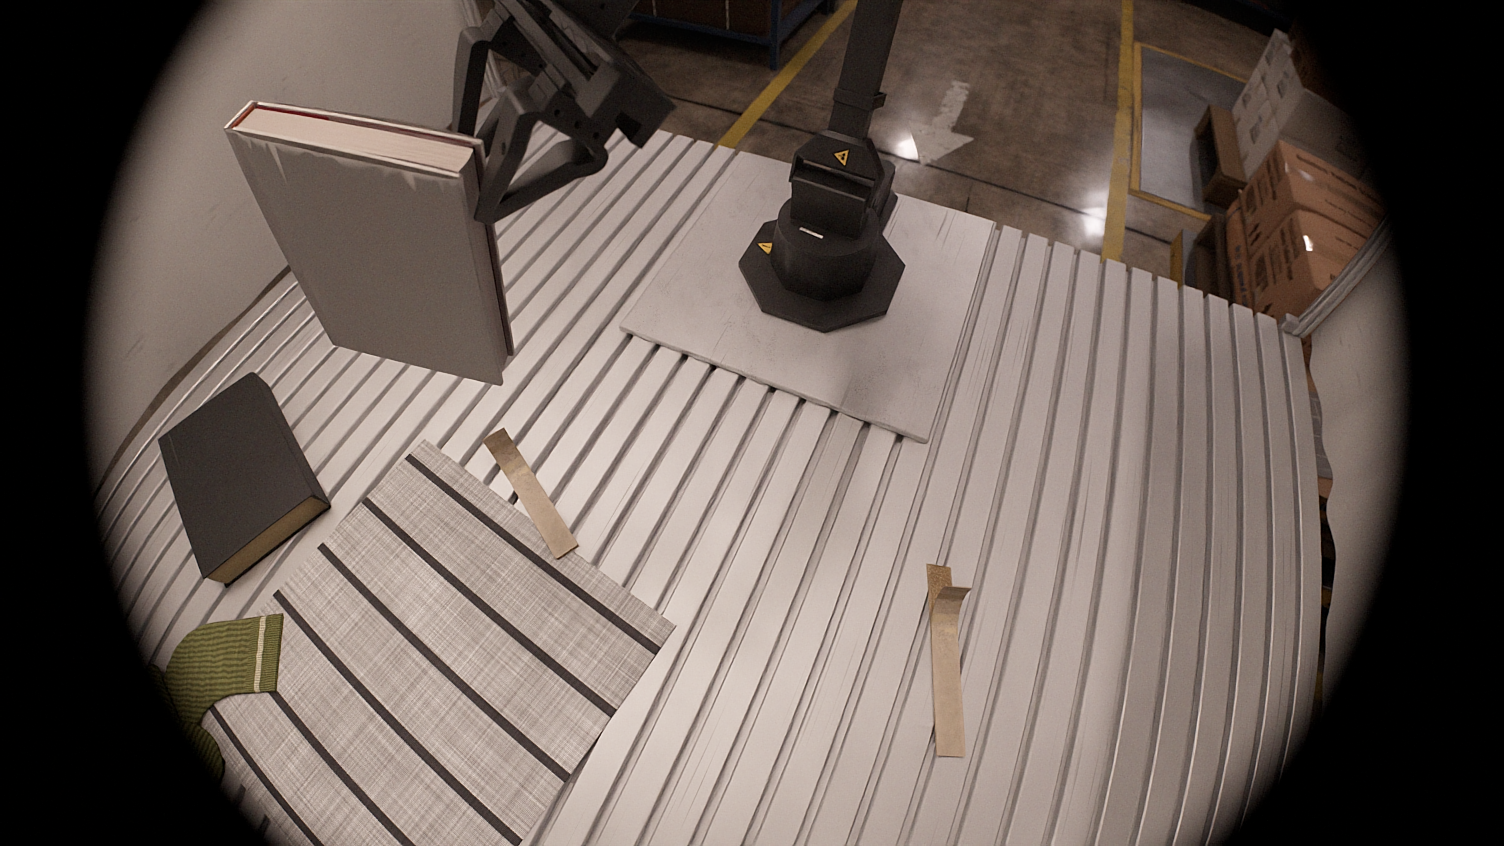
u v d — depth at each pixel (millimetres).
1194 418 644
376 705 479
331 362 694
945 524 578
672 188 873
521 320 729
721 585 546
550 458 621
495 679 496
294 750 451
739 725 479
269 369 688
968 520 580
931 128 2387
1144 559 553
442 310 357
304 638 508
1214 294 1555
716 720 481
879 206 777
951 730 470
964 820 435
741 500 593
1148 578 542
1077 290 756
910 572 552
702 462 618
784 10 2639
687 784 453
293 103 716
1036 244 805
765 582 559
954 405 656
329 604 528
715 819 439
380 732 466
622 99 233
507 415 651
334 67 745
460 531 573
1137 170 2255
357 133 276
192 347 696
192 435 593
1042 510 585
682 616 530
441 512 584
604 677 499
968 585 544
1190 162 2304
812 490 599
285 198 290
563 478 609
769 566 568
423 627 519
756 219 818
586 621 526
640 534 574
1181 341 717
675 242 807
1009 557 558
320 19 693
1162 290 759
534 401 661
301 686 483
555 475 610
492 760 458
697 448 627
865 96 579
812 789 451
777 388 668
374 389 671
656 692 494
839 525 578
